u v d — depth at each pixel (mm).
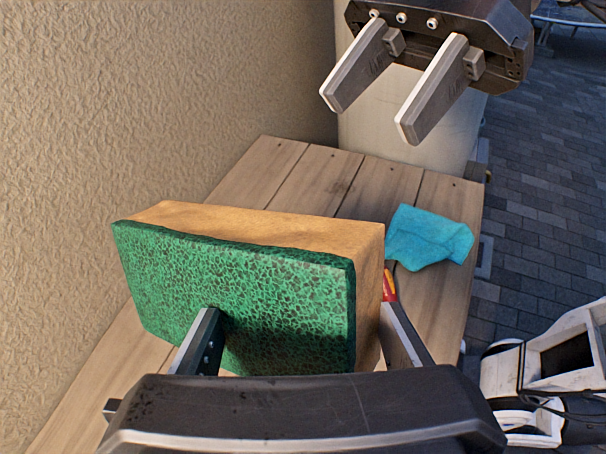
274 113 883
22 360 373
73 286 446
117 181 483
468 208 626
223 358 170
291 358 142
